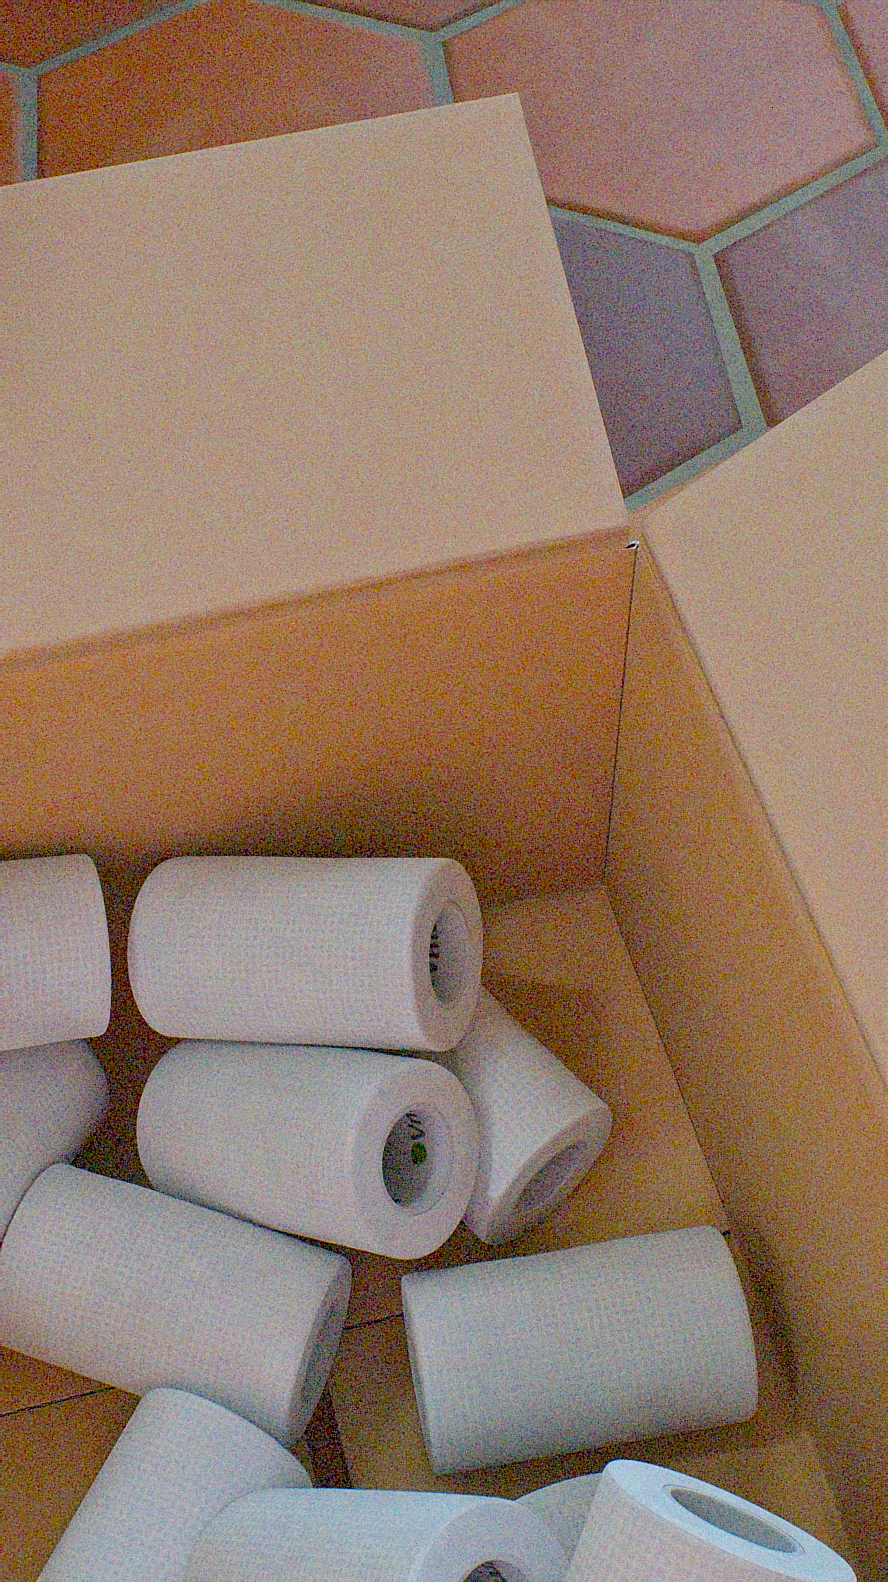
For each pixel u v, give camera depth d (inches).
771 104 32.70
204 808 21.00
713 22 34.02
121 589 18.87
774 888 17.58
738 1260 21.28
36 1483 20.06
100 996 19.98
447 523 19.25
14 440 19.06
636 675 20.54
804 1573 13.58
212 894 20.22
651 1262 19.47
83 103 33.15
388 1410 20.40
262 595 18.97
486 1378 18.89
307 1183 19.11
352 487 19.25
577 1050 22.59
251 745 20.43
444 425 19.44
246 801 21.08
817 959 16.89
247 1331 19.05
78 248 19.47
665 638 19.28
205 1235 19.65
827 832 16.97
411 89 33.18
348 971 19.38
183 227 19.60
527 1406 18.92
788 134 32.24
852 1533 19.26
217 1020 20.21
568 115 32.67
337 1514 16.97
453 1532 16.04
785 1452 20.06
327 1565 16.51
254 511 19.12
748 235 30.88
